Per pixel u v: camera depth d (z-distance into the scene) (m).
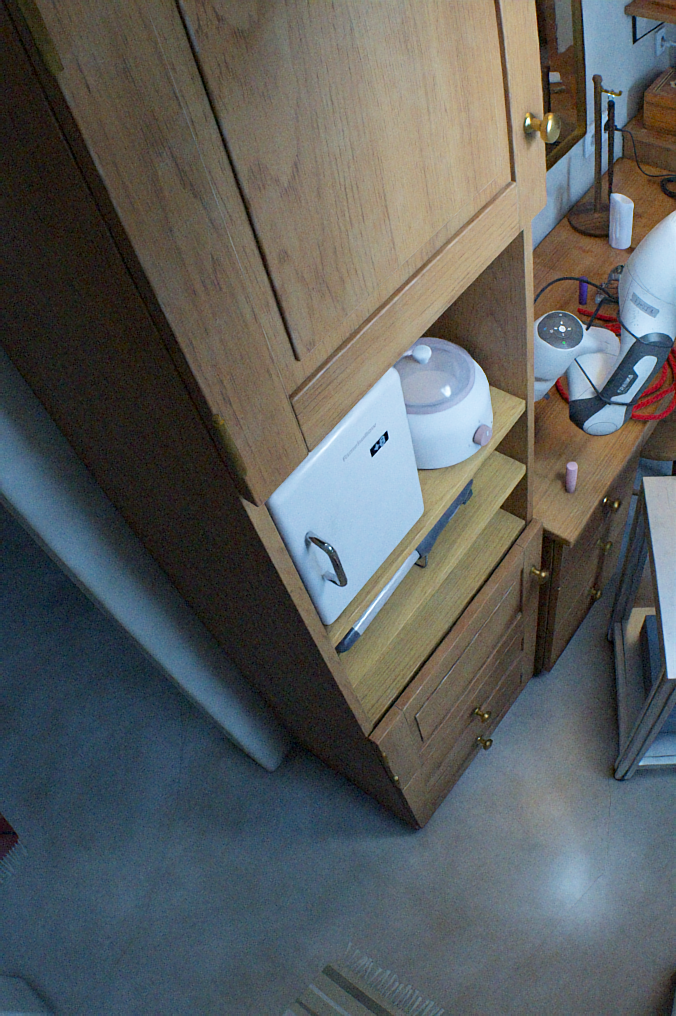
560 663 1.934
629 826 1.642
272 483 0.608
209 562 0.900
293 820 1.827
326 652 0.878
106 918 1.741
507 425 1.028
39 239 0.485
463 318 1.001
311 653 0.904
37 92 0.335
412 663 1.177
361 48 0.465
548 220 1.783
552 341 1.100
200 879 1.772
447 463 0.989
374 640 1.039
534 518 1.291
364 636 1.046
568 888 1.589
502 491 1.142
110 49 0.329
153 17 0.344
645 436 1.529
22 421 0.882
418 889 1.664
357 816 1.804
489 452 1.017
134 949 1.681
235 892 1.738
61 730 2.099
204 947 1.662
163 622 1.279
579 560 1.505
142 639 1.255
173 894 1.758
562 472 1.379
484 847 1.694
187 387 0.511
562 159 1.704
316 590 0.814
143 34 0.339
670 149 1.852
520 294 0.893
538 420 1.462
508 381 1.038
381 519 0.860
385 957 1.578
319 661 0.909
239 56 0.395
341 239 0.544
